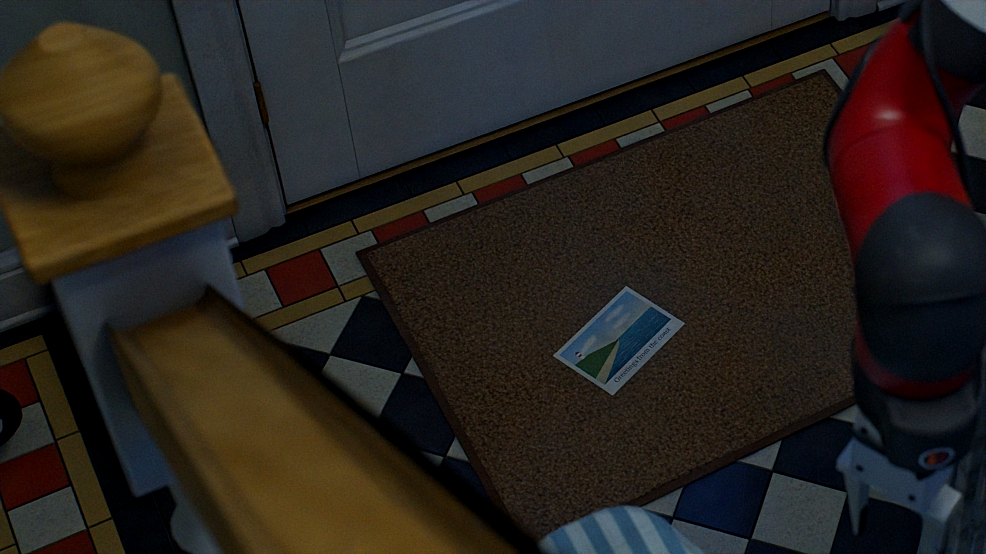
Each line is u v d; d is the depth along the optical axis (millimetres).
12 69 1200
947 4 1294
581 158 2961
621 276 2802
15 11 2401
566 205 2886
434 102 2861
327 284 2780
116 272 1270
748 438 2630
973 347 1297
